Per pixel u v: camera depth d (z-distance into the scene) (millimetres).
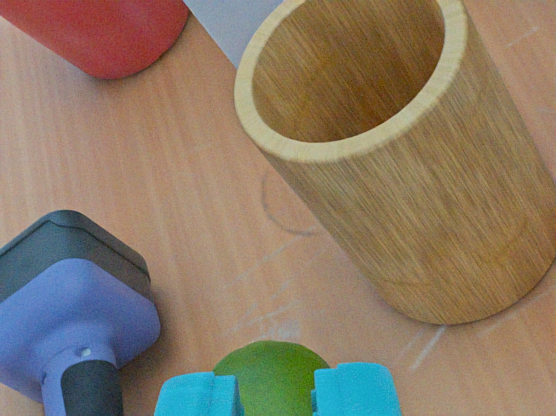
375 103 499
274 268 556
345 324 522
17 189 668
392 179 410
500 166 436
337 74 479
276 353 464
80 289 506
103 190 636
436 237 441
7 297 521
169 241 595
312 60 467
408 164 405
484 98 417
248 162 599
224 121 622
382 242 444
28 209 655
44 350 516
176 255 588
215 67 647
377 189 413
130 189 627
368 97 495
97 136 661
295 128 467
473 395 477
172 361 554
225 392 166
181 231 595
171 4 656
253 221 577
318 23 458
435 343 497
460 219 437
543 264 485
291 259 555
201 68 652
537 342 477
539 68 548
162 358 558
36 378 527
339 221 441
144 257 597
